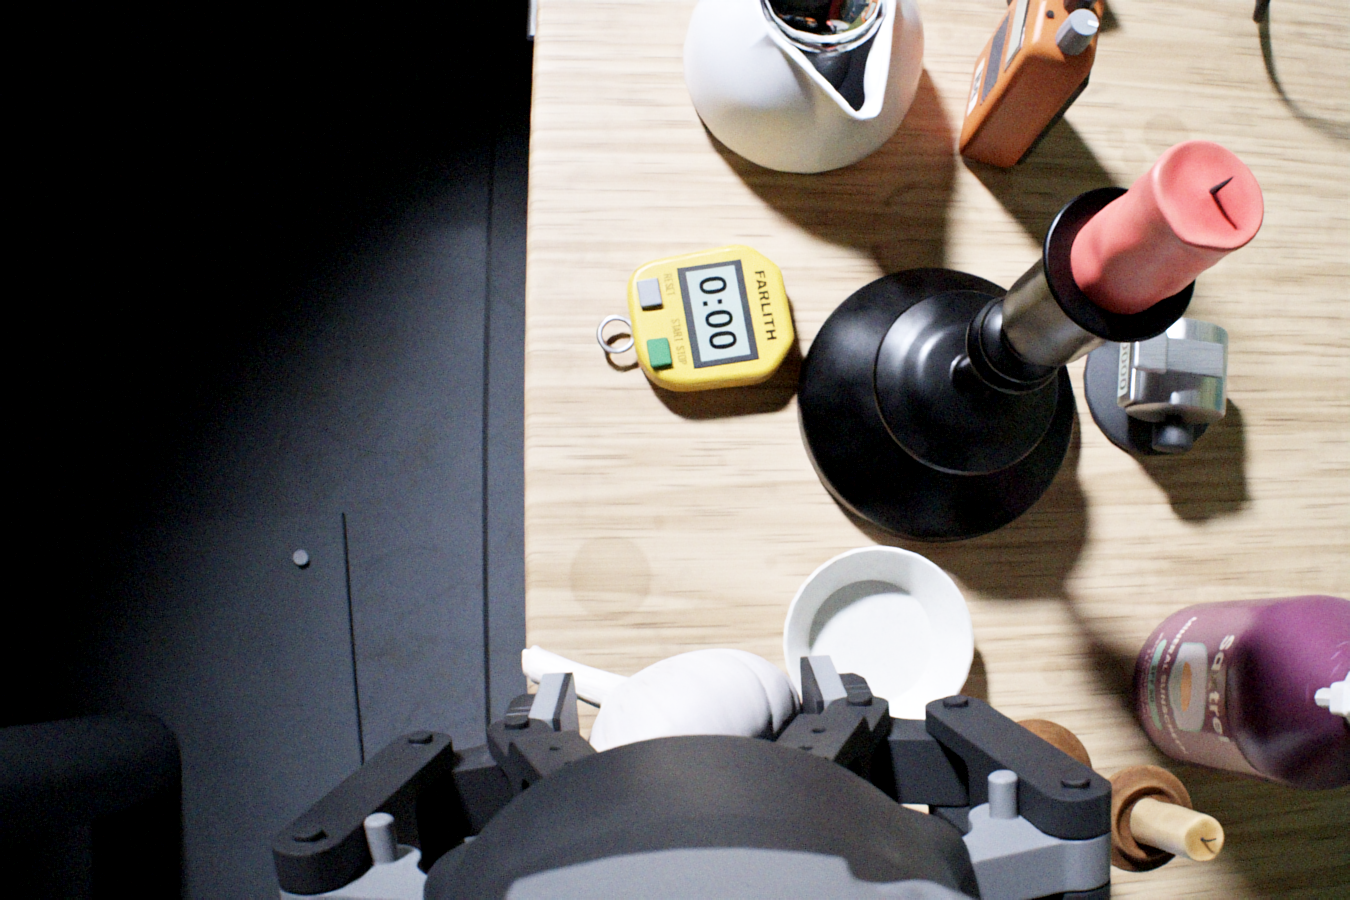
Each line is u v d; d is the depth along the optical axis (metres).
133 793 1.183
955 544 0.603
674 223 0.606
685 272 0.583
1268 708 0.483
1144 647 0.601
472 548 1.430
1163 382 0.578
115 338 1.394
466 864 0.152
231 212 1.442
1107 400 0.619
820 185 0.621
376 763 0.223
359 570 1.404
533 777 0.210
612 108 0.610
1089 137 0.650
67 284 1.393
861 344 0.583
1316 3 0.690
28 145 1.408
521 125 1.520
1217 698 0.508
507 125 1.517
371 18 1.510
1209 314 0.645
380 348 1.448
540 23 0.611
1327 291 0.659
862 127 0.575
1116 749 0.600
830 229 0.618
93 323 1.392
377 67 1.501
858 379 0.577
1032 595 0.605
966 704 0.248
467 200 1.494
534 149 0.600
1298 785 0.491
